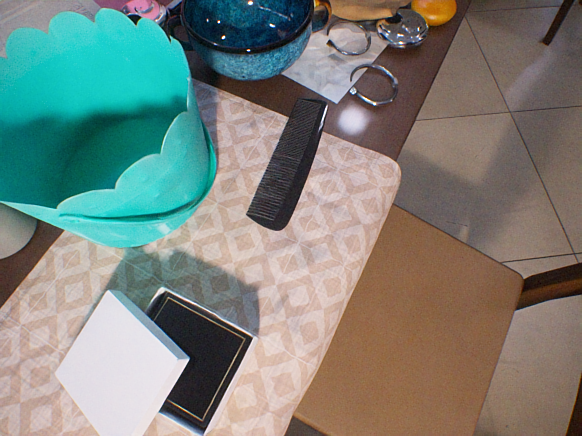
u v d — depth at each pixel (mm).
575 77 1421
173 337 276
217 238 344
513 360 993
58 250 340
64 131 359
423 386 553
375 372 562
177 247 341
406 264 633
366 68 434
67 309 317
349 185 364
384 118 403
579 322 1033
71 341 306
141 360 254
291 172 371
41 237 347
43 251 341
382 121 402
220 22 441
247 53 355
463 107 1359
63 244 342
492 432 922
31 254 340
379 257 639
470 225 1161
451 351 574
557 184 1221
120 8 483
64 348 304
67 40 311
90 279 328
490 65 1448
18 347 304
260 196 360
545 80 1415
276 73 396
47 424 280
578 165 1252
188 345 273
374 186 363
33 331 310
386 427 531
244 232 347
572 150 1278
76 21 301
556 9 1589
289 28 438
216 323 280
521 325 1031
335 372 563
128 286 325
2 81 290
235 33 446
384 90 420
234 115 405
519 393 959
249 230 347
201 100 414
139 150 382
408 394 549
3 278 331
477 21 1556
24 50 295
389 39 431
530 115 1343
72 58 324
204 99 415
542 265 1104
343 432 529
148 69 342
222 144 389
